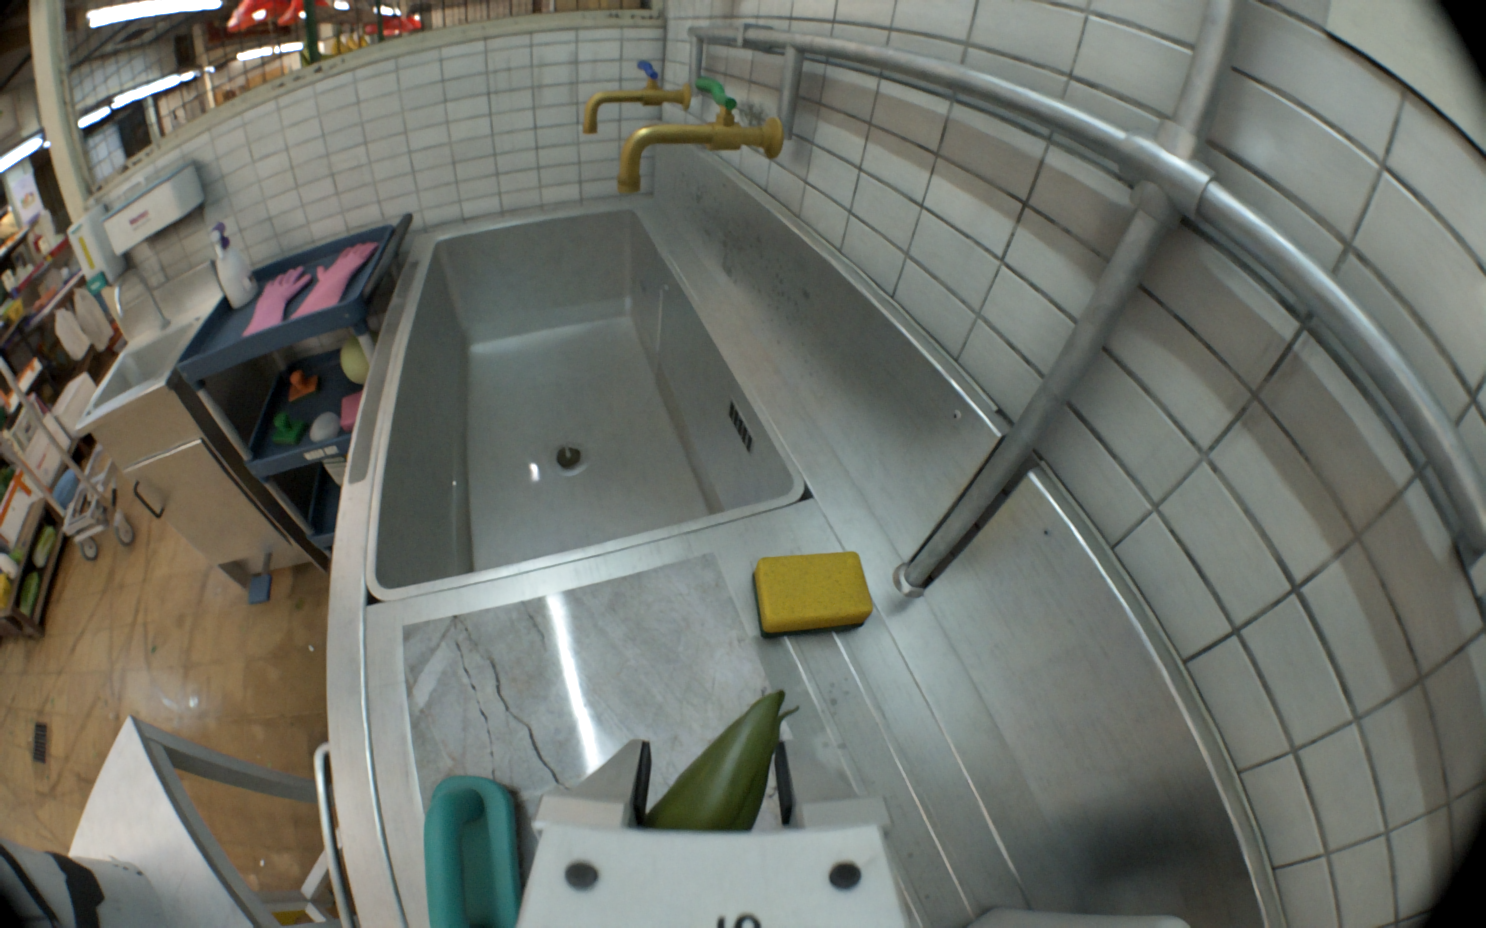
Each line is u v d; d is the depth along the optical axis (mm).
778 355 653
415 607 389
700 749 338
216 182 564
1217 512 179
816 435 585
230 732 758
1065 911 225
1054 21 178
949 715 367
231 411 795
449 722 321
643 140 428
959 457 370
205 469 717
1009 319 312
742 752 114
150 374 645
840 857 69
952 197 328
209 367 552
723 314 745
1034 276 280
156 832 146
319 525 1034
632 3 816
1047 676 300
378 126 712
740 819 106
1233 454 166
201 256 649
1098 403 255
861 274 462
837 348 512
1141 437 227
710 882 64
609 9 754
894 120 354
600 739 334
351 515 437
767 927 55
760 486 635
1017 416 326
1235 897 92
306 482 1153
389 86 660
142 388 505
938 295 377
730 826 105
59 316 846
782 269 584
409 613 384
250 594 943
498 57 723
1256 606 151
